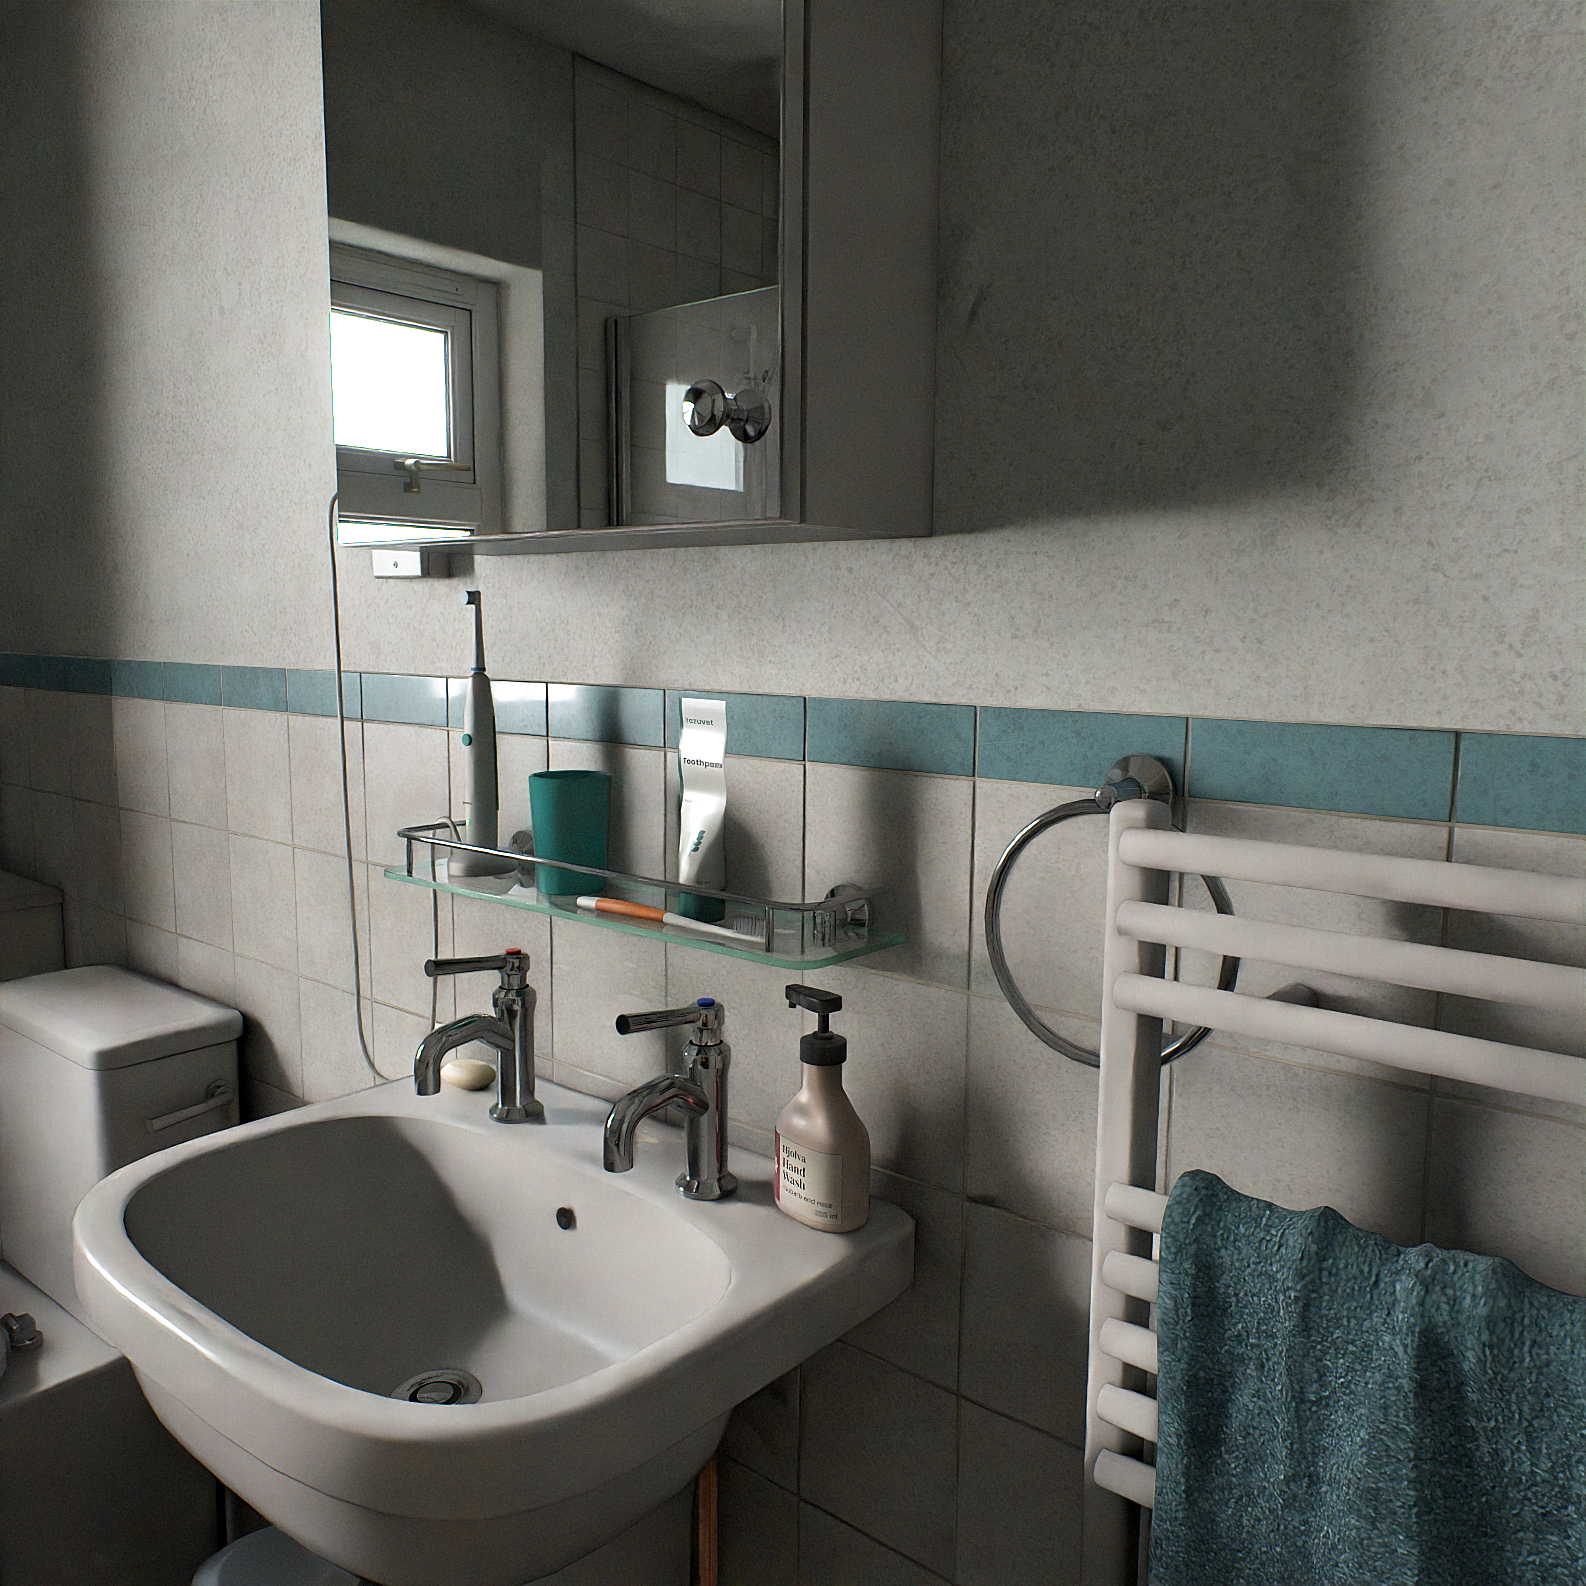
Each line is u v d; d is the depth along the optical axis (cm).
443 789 132.0
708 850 97.3
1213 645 80.9
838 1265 89.2
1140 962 75.1
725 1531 115.3
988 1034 92.8
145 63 159.5
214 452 157.6
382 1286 112.5
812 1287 86.5
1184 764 81.7
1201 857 70.9
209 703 161.8
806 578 101.0
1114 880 75.6
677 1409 77.0
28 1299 166.0
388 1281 113.0
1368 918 75.3
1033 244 86.2
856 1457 104.6
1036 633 88.7
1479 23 68.7
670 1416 76.6
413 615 134.5
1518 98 67.9
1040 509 87.6
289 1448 73.6
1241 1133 81.5
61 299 180.6
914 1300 99.3
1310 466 76.2
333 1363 101.8
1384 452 73.6
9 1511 148.5
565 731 119.1
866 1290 90.8
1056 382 86.0
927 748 93.9
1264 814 78.7
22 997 165.7
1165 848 72.2
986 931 86.4
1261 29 75.7
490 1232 112.0
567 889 107.1
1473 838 71.4
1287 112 75.2
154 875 176.0
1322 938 67.5
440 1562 74.7
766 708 103.3
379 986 143.0
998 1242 93.9
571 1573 97.3
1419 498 72.6
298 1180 113.5
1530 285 68.3
